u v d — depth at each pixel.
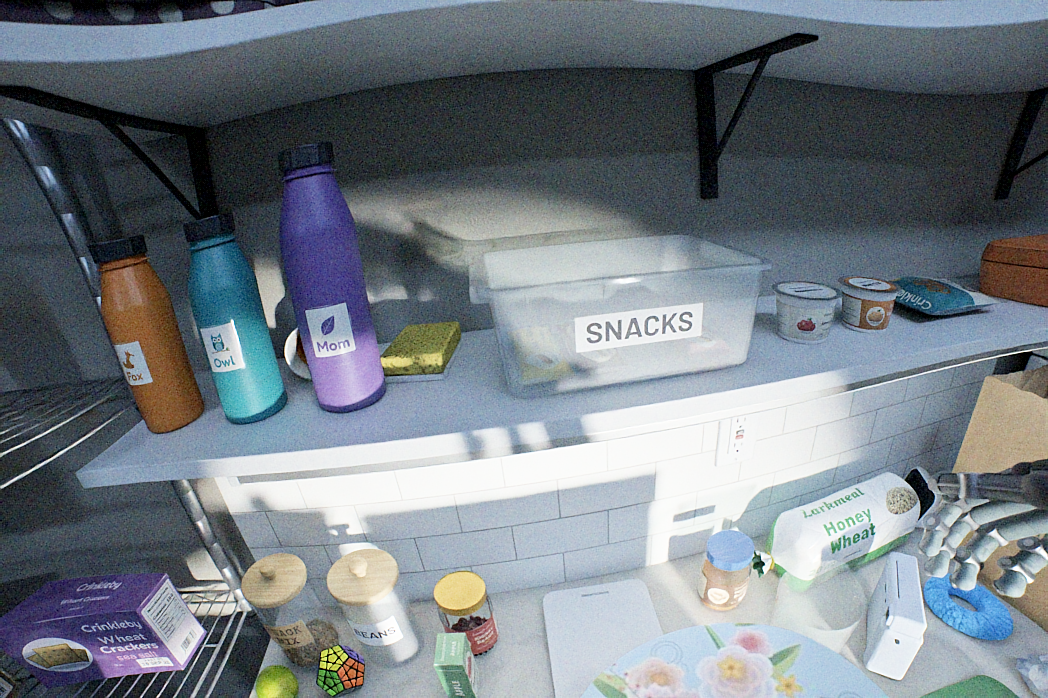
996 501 0.300
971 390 0.773
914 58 0.369
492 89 0.485
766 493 0.755
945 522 0.309
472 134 0.501
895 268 0.646
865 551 0.640
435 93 0.477
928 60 0.376
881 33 0.301
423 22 0.274
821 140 0.554
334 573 0.580
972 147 0.588
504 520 0.687
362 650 0.631
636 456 0.678
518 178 0.527
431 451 0.363
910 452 0.800
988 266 0.554
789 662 0.368
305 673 0.583
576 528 0.713
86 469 0.326
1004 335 0.427
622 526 0.726
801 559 0.621
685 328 0.391
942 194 0.611
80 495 0.581
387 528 0.664
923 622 0.452
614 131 0.521
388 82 0.446
